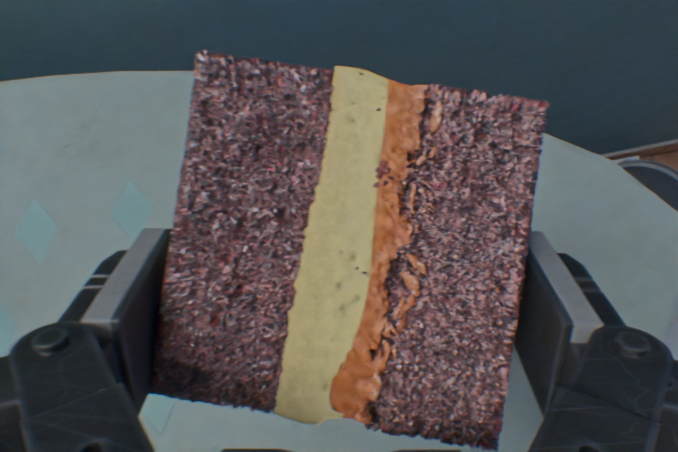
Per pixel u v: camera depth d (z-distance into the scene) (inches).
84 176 14.03
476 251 4.40
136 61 18.65
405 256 4.49
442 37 21.24
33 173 14.07
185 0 16.06
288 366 4.45
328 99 4.43
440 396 4.43
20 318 13.36
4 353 13.20
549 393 4.12
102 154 14.13
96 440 2.64
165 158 14.07
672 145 46.79
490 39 22.18
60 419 2.75
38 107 14.42
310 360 4.44
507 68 25.27
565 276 4.38
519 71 25.88
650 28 24.16
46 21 15.75
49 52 17.20
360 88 4.39
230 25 17.71
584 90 30.16
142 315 4.28
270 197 4.47
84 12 15.69
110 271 4.68
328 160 4.41
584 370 3.38
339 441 12.65
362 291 4.42
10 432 3.46
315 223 4.42
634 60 27.38
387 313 4.45
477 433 4.43
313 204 4.42
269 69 4.43
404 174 4.39
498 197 4.38
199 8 16.55
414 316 4.41
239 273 4.46
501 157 4.38
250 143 4.44
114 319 3.85
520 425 12.63
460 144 4.44
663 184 41.16
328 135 4.41
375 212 4.39
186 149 4.49
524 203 4.35
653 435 2.70
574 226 13.49
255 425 12.76
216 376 4.52
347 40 20.05
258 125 4.47
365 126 4.40
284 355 4.45
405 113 4.37
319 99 4.45
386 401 4.47
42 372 3.33
